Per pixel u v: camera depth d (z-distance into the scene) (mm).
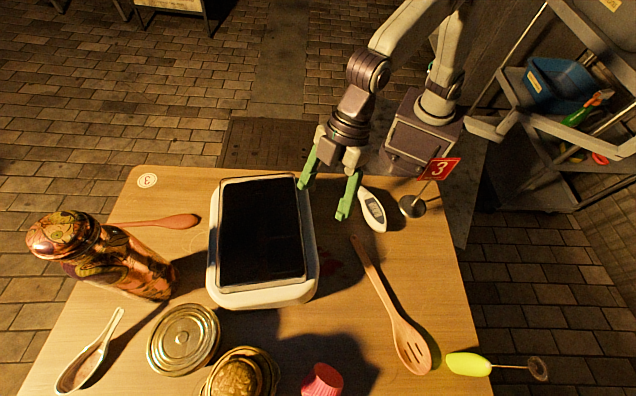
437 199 697
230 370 358
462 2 396
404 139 865
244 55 2202
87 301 506
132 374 454
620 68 913
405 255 609
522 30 1469
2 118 1646
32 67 1898
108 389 443
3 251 1253
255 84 2019
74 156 1549
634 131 1365
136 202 619
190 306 444
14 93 1758
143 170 666
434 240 635
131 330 487
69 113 1713
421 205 673
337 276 571
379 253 606
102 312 498
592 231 1527
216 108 1855
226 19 2468
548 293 1366
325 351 495
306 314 526
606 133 1286
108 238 356
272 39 2358
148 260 422
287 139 1758
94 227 327
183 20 2392
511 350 1212
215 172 682
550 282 1401
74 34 2137
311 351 493
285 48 2302
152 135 1682
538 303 1337
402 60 366
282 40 2363
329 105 1970
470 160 1029
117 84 1890
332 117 385
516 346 1222
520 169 1595
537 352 1217
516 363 1186
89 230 321
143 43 2165
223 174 680
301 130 1816
